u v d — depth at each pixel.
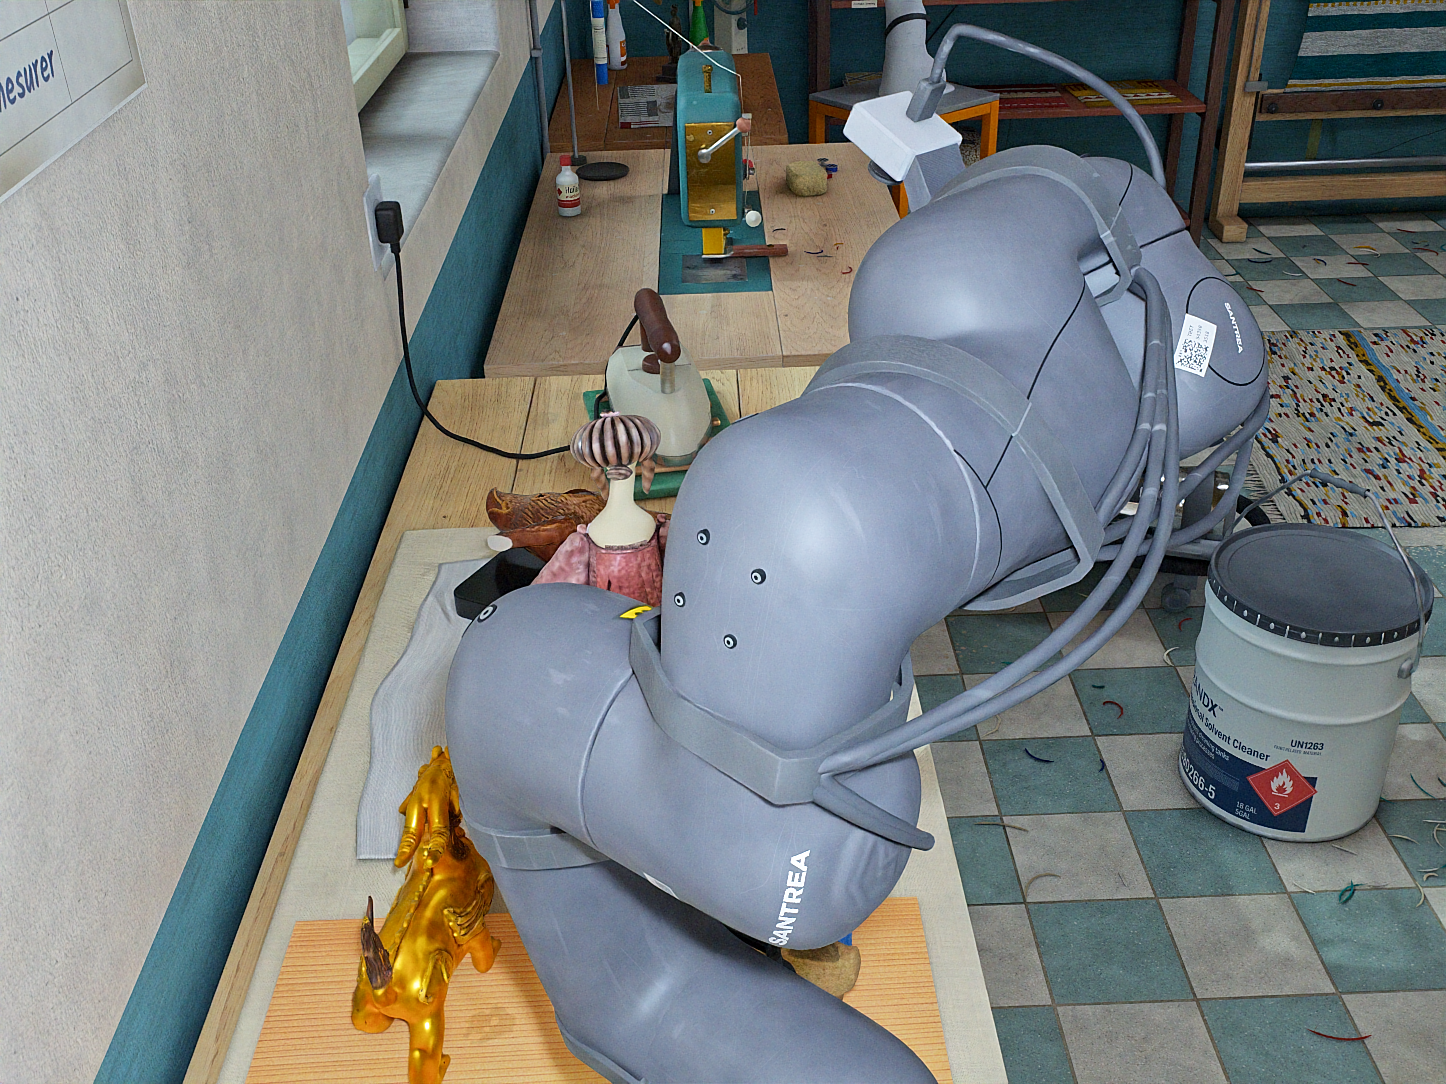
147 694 0.900
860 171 2.941
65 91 0.804
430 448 1.678
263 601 1.137
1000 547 0.423
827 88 4.362
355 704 1.232
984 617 2.890
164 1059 0.907
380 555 1.471
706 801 0.407
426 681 1.257
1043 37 4.653
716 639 0.386
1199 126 4.815
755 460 0.381
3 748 0.719
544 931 0.552
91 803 0.816
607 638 0.456
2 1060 0.707
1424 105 4.641
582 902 0.549
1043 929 2.162
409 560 1.437
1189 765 2.405
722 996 0.581
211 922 0.998
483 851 0.521
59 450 0.791
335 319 1.390
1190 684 2.678
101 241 0.856
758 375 1.832
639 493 1.549
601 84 3.660
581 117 3.381
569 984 0.574
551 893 0.539
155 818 0.906
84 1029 0.797
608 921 0.563
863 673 0.386
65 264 0.807
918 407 0.411
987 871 2.270
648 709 0.432
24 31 0.758
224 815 1.031
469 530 1.485
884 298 0.473
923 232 0.471
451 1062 0.901
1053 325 0.463
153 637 0.913
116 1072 0.836
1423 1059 1.940
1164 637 2.813
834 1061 0.552
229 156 1.092
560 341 2.207
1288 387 3.765
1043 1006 2.038
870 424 0.396
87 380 0.830
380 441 1.557
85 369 0.828
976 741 2.551
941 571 0.397
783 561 0.373
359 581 1.442
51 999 0.760
